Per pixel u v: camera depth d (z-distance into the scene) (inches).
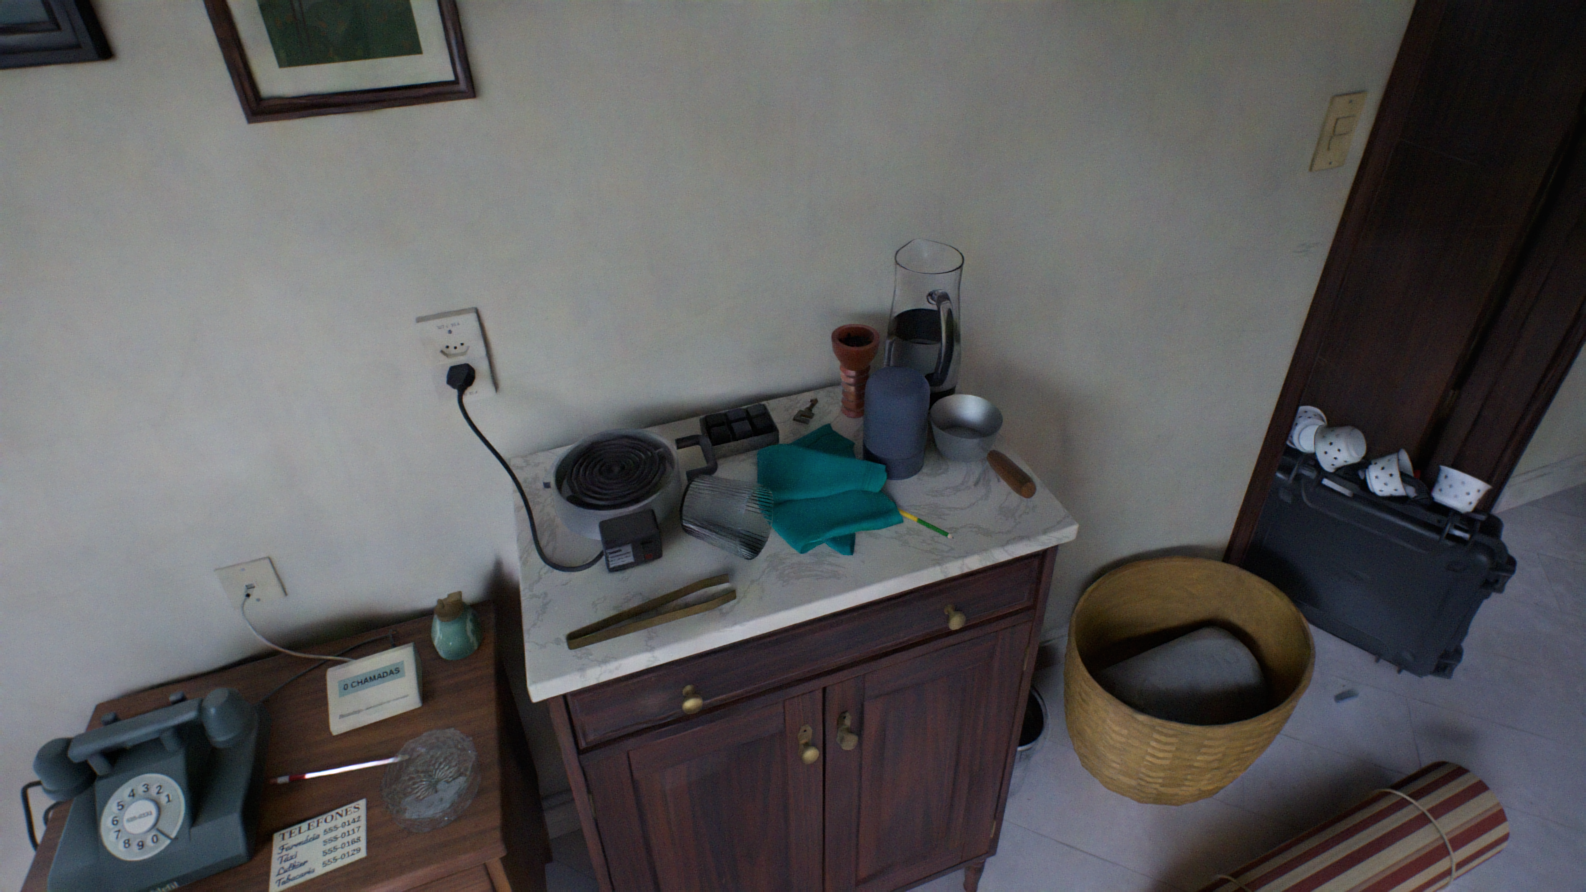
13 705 44.97
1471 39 80.37
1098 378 60.61
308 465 43.77
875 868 53.64
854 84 43.36
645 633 36.58
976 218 50.08
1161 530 72.93
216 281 37.92
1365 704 73.13
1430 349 89.66
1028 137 48.47
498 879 40.95
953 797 52.26
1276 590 68.11
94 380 38.28
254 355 40.09
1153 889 61.20
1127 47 47.68
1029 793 67.27
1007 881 61.86
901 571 39.18
